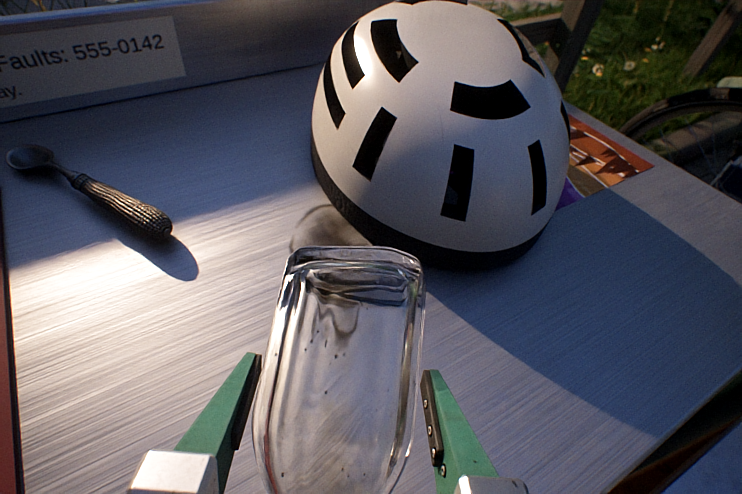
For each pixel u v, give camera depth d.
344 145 0.305
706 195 0.395
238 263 0.301
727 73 2.409
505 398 0.246
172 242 0.310
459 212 0.286
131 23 0.396
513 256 0.307
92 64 0.401
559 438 0.232
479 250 0.287
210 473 0.098
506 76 0.285
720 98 1.026
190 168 0.370
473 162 0.264
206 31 0.434
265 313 0.274
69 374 0.238
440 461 0.125
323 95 0.339
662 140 1.948
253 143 0.402
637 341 0.279
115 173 0.358
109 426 0.221
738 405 0.649
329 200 0.352
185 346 0.254
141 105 0.434
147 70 0.429
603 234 0.348
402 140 0.274
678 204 0.383
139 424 0.222
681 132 2.010
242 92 0.466
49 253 0.295
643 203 0.380
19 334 0.252
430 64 0.285
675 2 3.409
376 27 0.329
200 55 0.447
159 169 0.366
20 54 0.368
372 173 0.306
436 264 0.304
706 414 0.691
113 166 0.364
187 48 0.436
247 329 0.265
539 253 0.328
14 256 0.291
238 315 0.272
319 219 0.336
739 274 0.328
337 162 0.316
